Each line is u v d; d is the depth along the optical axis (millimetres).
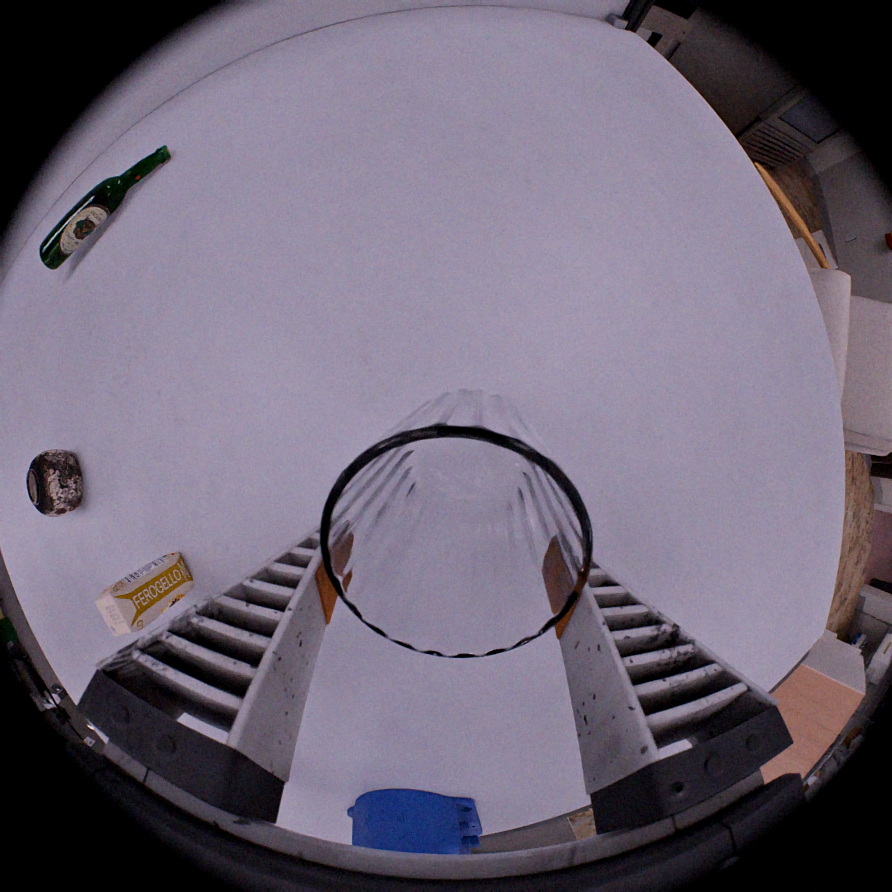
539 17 231
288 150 230
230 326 239
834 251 1106
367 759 270
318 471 251
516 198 251
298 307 243
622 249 260
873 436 422
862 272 867
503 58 237
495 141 246
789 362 284
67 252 174
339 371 249
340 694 263
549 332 259
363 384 251
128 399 232
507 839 1234
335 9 177
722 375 274
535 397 261
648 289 264
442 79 235
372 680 264
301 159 232
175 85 175
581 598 80
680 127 258
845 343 494
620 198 257
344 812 274
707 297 269
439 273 250
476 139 244
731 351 274
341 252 243
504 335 256
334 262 243
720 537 284
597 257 259
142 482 237
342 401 250
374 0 179
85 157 160
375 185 241
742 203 270
